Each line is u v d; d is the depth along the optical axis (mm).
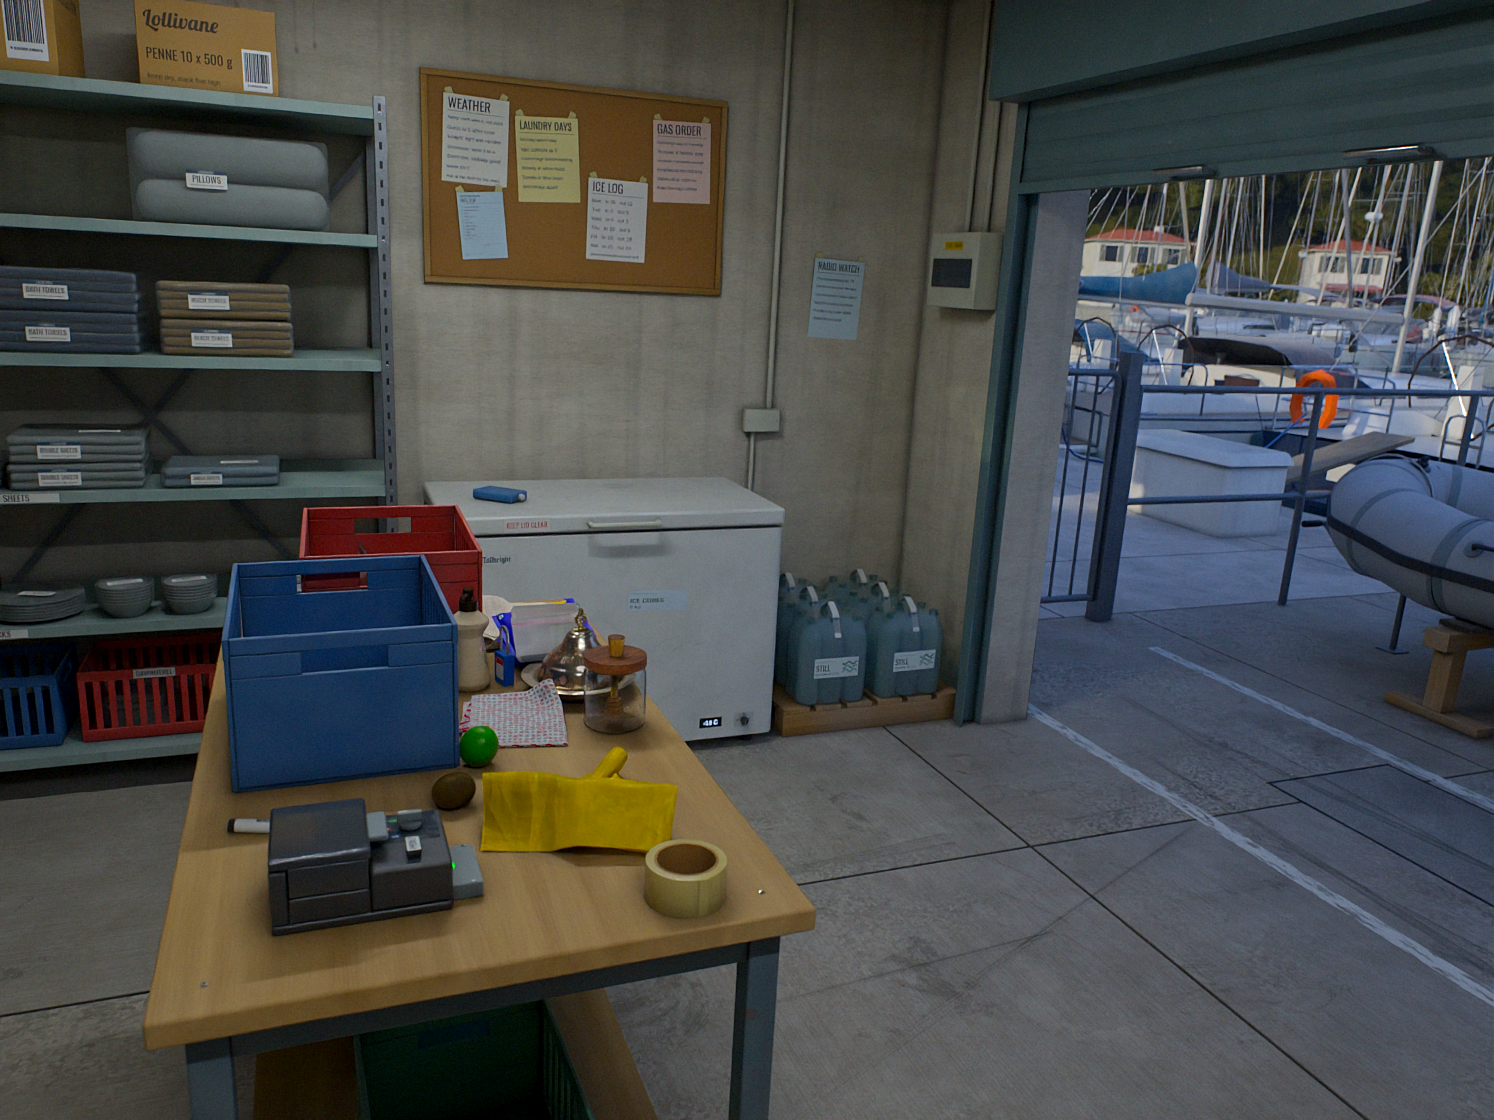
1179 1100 2240
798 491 4378
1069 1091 2249
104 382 3417
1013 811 3446
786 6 3881
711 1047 2322
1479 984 2681
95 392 3415
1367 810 3579
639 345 3997
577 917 1249
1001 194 3843
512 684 1924
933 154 4223
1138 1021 2478
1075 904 2939
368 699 1523
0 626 3056
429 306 3704
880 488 4510
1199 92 2887
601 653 1761
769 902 1299
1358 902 3023
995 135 3827
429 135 3560
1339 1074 2340
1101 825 3385
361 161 3507
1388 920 2941
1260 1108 2229
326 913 1196
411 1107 1775
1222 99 2813
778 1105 2169
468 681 1874
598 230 3827
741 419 4213
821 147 4056
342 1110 1845
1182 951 2753
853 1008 2471
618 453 4071
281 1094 1873
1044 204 3658
